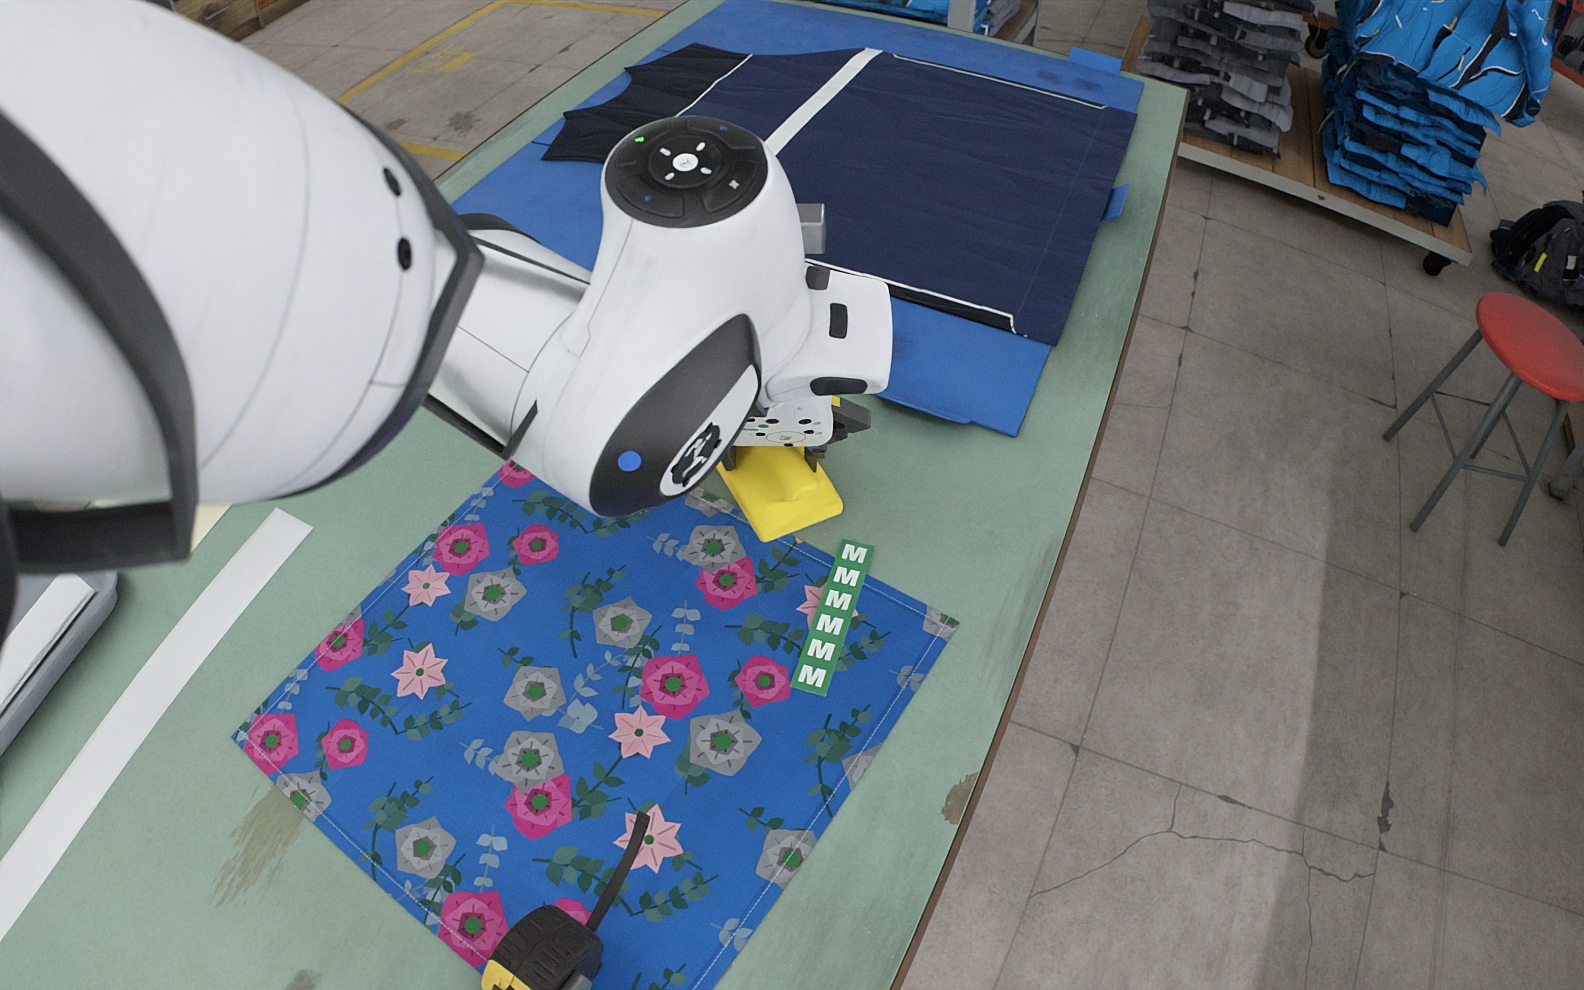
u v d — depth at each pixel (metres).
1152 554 1.618
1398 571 1.575
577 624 0.652
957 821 0.556
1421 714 1.375
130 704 0.599
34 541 0.150
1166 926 1.189
